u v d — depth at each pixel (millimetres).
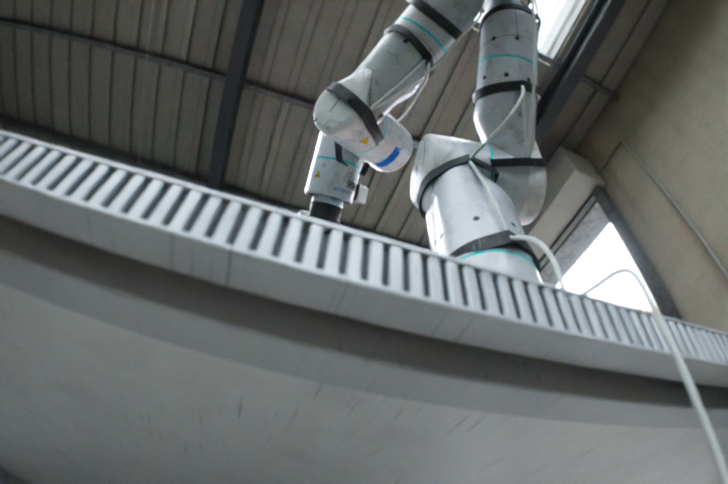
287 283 228
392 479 475
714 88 2227
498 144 641
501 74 638
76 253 223
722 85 2158
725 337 314
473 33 3121
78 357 341
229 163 4016
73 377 370
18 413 484
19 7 2923
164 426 419
